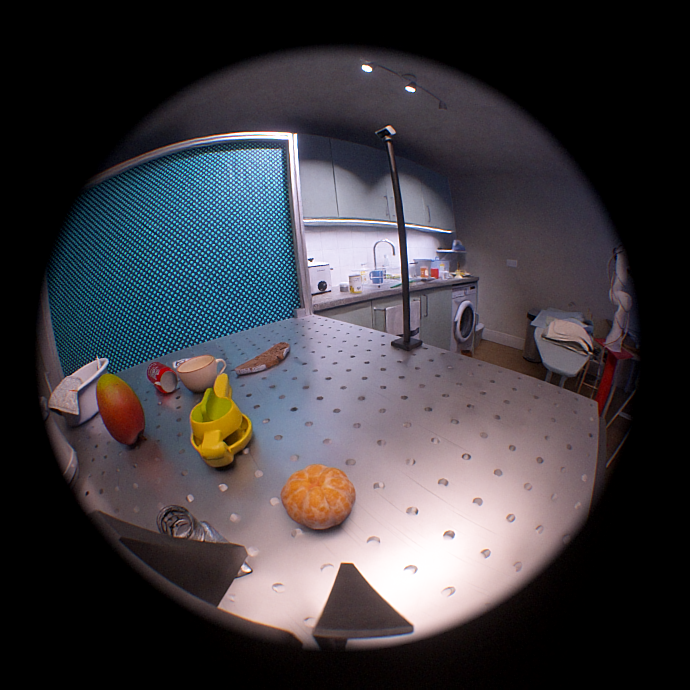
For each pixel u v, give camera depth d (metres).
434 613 0.061
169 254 0.662
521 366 2.072
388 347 0.603
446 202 2.067
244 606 0.075
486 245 2.483
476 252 2.651
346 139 1.555
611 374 0.600
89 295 0.456
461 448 0.256
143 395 0.447
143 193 0.488
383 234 2.086
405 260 0.520
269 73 0.410
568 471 0.139
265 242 0.876
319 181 1.299
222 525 0.173
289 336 0.775
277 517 0.193
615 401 0.838
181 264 0.703
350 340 0.680
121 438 0.237
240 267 0.846
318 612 0.082
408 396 0.388
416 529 0.165
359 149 1.366
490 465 0.215
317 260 1.791
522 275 2.181
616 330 0.535
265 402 0.412
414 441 0.286
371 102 0.880
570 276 1.543
